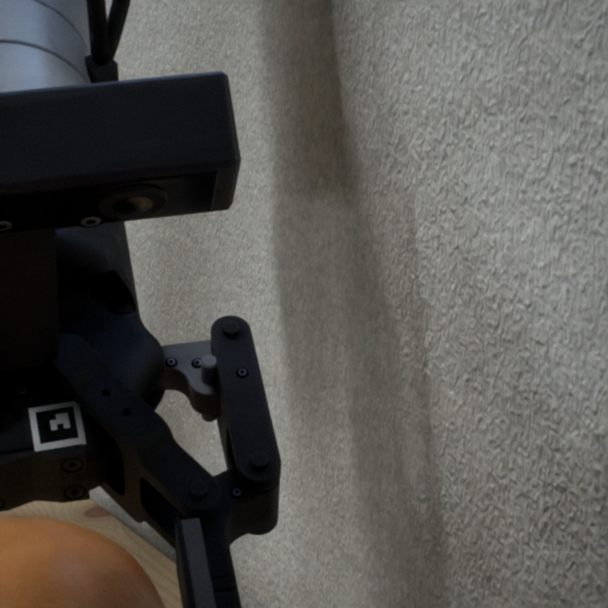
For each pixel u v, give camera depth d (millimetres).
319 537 653
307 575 671
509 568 488
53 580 328
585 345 435
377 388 582
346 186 597
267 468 403
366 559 604
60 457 405
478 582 510
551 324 452
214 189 384
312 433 652
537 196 455
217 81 379
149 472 400
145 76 875
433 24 514
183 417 846
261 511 408
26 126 368
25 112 370
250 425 413
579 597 447
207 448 805
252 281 715
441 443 531
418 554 555
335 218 611
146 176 370
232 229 739
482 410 499
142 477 405
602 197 421
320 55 614
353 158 589
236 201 730
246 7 697
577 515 445
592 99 422
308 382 653
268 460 403
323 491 645
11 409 414
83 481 414
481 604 509
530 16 452
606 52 414
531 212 459
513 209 470
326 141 614
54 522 349
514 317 474
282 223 671
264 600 731
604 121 417
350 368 606
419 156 532
